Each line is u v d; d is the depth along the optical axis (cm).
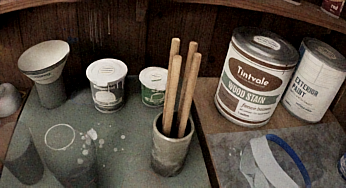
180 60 26.6
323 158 46.7
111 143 45.7
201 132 52.4
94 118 50.4
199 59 26.8
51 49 50.1
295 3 45.0
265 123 54.7
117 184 38.7
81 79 60.9
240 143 49.1
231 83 50.1
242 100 49.5
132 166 42.1
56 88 48.5
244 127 53.3
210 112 56.2
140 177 40.5
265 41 47.6
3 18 46.0
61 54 49.7
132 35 57.8
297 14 40.4
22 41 52.7
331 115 60.5
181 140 33.9
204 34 60.4
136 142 46.7
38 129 45.4
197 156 45.6
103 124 49.4
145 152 45.0
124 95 53.2
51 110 50.4
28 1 31.3
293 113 58.3
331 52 51.7
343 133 54.3
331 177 42.1
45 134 44.7
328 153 48.0
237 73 47.6
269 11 39.6
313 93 51.4
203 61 66.4
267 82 44.6
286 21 60.0
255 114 50.7
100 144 45.1
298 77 54.3
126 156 43.7
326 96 50.2
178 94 60.2
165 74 54.2
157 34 58.7
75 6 49.7
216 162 44.7
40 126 46.1
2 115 50.2
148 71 54.3
